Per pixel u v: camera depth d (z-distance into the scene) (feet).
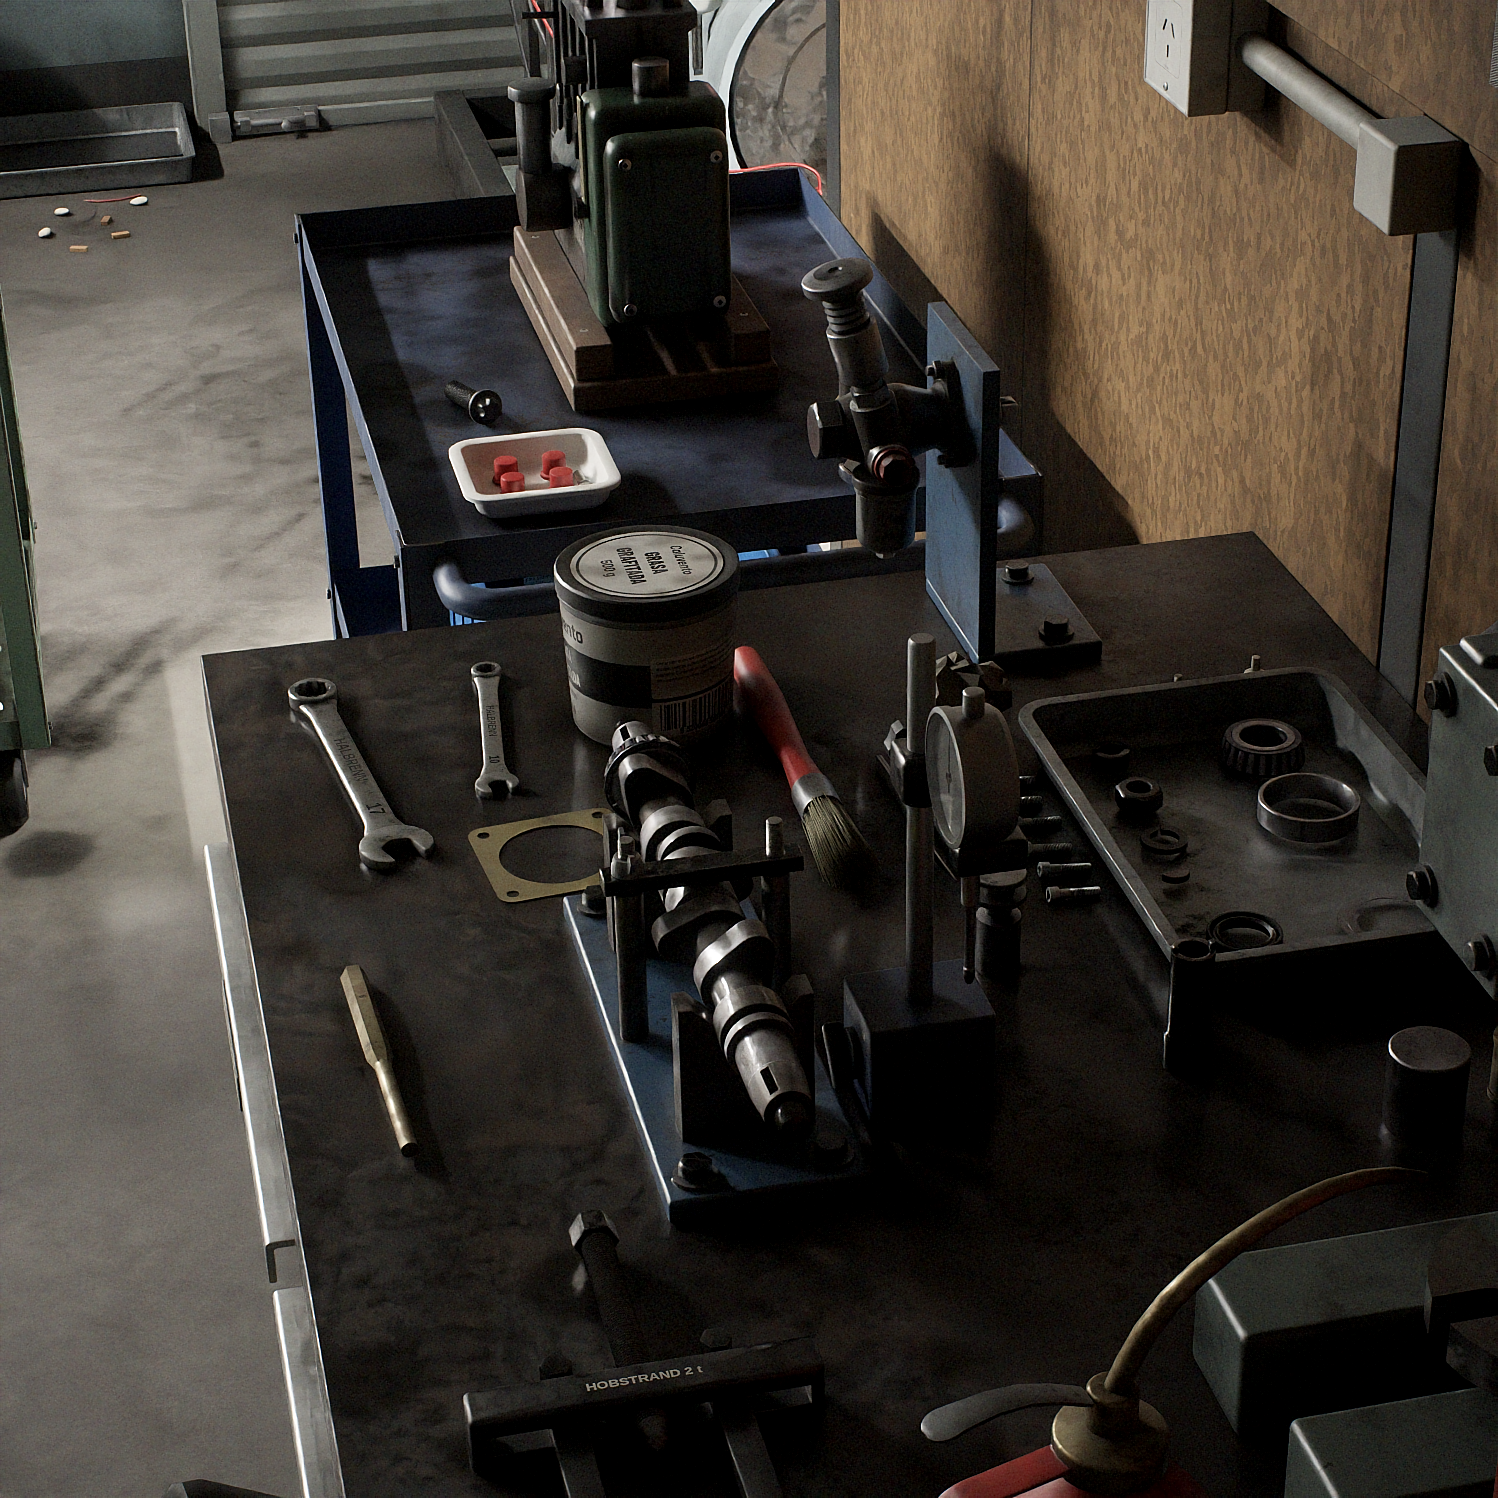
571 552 5.616
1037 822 5.325
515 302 8.484
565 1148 4.552
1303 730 5.614
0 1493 8.249
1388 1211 4.382
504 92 17.840
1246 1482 3.904
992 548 5.732
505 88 17.908
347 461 9.211
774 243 8.857
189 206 17.405
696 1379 3.967
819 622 6.045
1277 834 5.267
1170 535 6.881
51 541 13.522
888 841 5.307
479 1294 4.261
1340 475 5.888
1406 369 5.531
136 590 13.074
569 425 7.722
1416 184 5.199
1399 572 5.673
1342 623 5.970
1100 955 4.979
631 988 4.674
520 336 8.260
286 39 18.363
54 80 18.400
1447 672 3.500
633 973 4.661
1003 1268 4.287
